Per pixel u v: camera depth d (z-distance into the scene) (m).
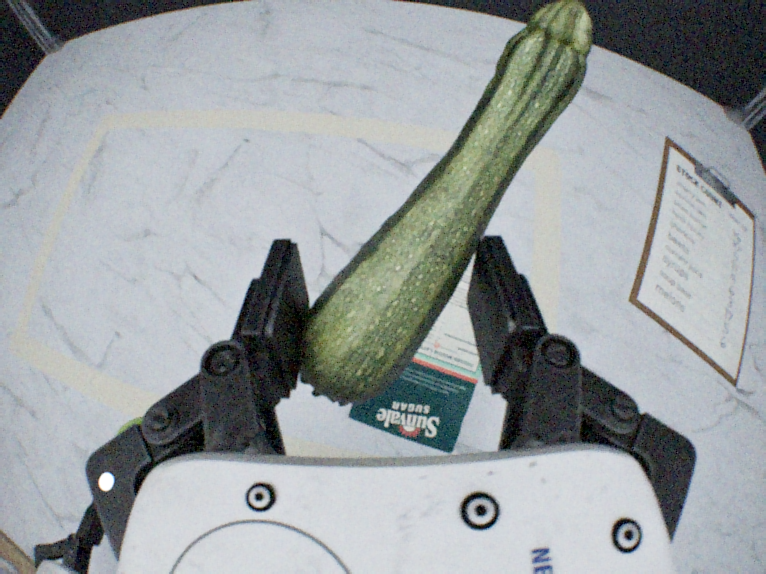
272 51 0.446
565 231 0.359
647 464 0.061
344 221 0.359
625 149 0.399
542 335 0.087
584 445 0.056
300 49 0.445
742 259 0.351
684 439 0.063
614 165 0.390
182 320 0.327
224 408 0.067
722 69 0.384
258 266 0.344
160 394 0.304
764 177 0.409
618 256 0.352
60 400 0.295
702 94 0.459
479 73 0.430
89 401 0.297
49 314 0.325
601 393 0.073
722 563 0.230
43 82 0.479
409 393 0.273
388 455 0.294
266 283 0.091
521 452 0.056
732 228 0.365
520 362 0.081
